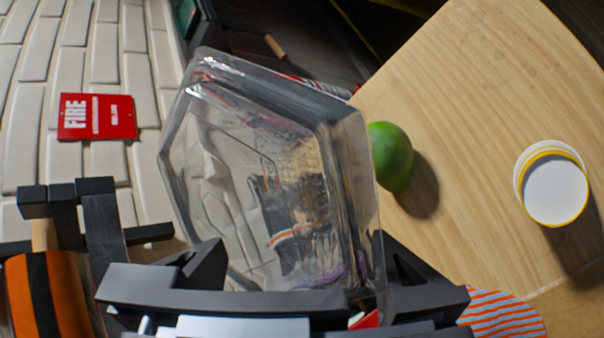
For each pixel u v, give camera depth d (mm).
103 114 392
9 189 248
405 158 292
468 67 279
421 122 328
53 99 347
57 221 196
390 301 102
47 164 301
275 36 927
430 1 1128
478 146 280
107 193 201
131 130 412
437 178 317
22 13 362
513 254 252
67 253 174
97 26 479
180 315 76
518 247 248
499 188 264
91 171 344
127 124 412
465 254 293
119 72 463
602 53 635
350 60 1247
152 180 395
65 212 192
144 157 407
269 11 1041
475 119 280
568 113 206
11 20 339
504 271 259
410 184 344
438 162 315
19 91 310
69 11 449
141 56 512
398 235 358
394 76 350
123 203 349
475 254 284
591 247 189
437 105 311
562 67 204
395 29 1279
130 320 86
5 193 244
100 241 178
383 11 1315
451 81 296
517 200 250
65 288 157
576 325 190
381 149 286
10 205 241
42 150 306
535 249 235
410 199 344
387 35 1315
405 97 341
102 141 373
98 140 369
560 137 214
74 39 425
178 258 110
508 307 247
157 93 495
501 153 261
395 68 347
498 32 249
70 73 389
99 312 179
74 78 390
